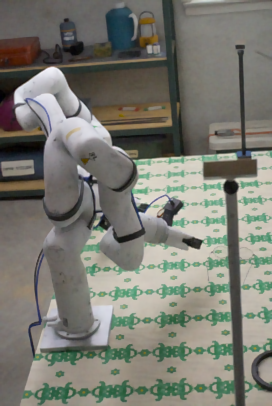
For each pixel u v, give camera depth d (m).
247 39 4.299
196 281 2.094
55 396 1.693
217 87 4.454
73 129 1.643
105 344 1.835
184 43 4.344
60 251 1.751
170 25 3.862
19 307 3.348
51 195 1.698
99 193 1.771
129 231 1.769
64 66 4.009
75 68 4.007
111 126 4.185
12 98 4.234
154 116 4.273
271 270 2.108
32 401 1.684
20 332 3.162
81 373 1.761
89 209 1.841
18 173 4.427
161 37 4.340
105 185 1.737
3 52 4.070
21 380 2.858
